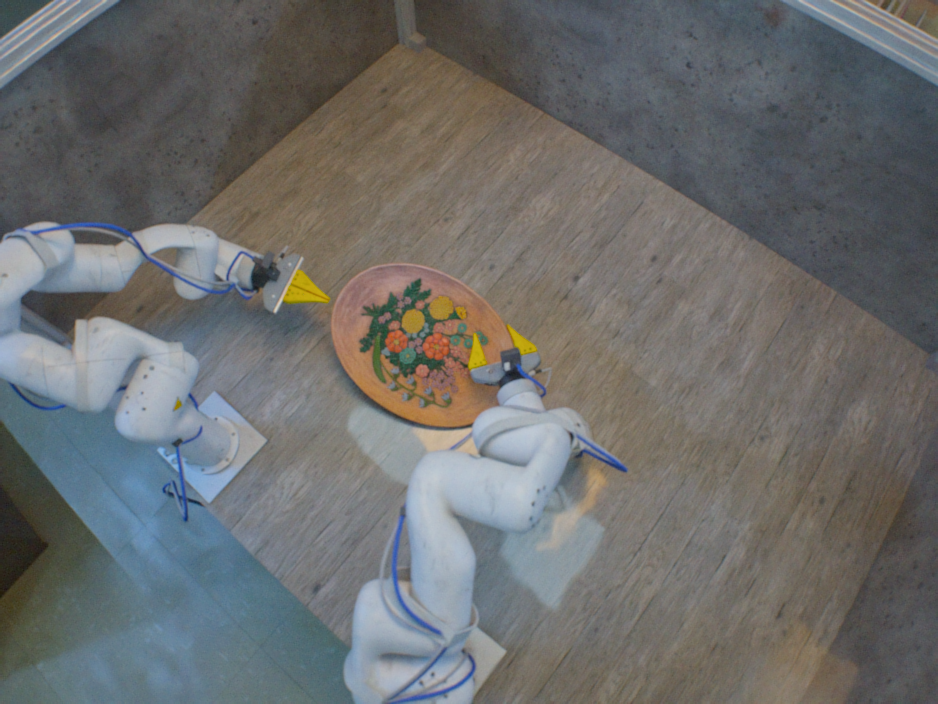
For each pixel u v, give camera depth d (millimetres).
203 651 1810
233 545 1944
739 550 1107
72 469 2048
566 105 1471
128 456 2066
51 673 1773
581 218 1412
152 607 1863
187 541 1949
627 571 1097
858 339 1278
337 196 1447
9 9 3116
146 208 1291
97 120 1059
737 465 1173
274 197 1449
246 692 1763
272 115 1439
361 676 737
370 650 732
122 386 979
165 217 1355
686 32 1093
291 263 1173
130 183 1213
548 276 1350
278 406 1236
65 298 1247
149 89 1112
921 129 920
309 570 1105
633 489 1158
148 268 1375
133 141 1156
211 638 1826
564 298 1327
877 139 990
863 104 961
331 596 1086
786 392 1232
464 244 1386
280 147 1513
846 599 1064
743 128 1173
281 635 1831
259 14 1213
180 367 944
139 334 921
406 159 1489
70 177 1084
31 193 1034
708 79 1141
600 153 1490
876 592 1014
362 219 1418
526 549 1117
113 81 1037
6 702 1732
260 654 1808
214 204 1445
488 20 1417
